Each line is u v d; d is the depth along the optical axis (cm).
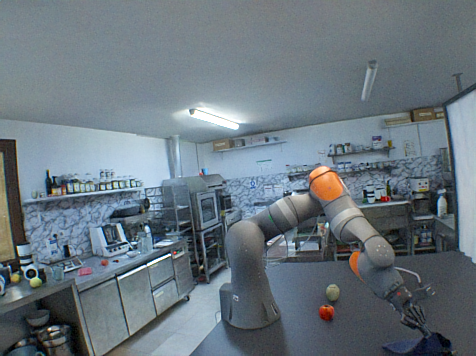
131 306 244.2
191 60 171.2
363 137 460.1
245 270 110.5
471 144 126.3
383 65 209.7
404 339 82.7
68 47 124.6
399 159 440.0
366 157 459.8
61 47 122.7
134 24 118.5
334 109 376.8
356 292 128.2
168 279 304.2
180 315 303.7
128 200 357.5
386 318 99.0
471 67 214.8
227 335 105.6
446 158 395.4
